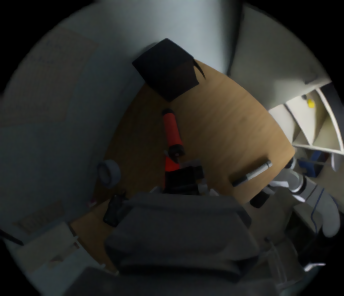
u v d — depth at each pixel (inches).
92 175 17.70
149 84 6.26
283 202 32.07
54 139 6.62
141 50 6.42
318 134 10.24
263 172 8.48
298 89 7.25
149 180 13.57
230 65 21.54
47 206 9.45
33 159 4.94
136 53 6.46
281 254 25.78
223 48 12.05
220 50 12.44
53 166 8.18
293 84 7.62
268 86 15.51
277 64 7.27
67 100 5.39
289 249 23.15
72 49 2.09
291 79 7.14
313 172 17.21
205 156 10.43
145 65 5.87
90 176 17.30
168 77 6.23
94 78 5.97
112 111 11.37
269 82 13.98
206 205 2.79
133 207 2.88
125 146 13.64
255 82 18.62
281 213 33.08
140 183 14.25
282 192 31.82
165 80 6.47
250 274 40.43
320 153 13.71
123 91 10.08
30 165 4.75
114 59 5.66
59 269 12.40
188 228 2.02
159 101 10.54
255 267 42.86
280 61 5.96
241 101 7.66
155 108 10.91
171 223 2.20
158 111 10.89
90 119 9.44
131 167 14.13
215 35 7.73
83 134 10.03
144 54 5.55
